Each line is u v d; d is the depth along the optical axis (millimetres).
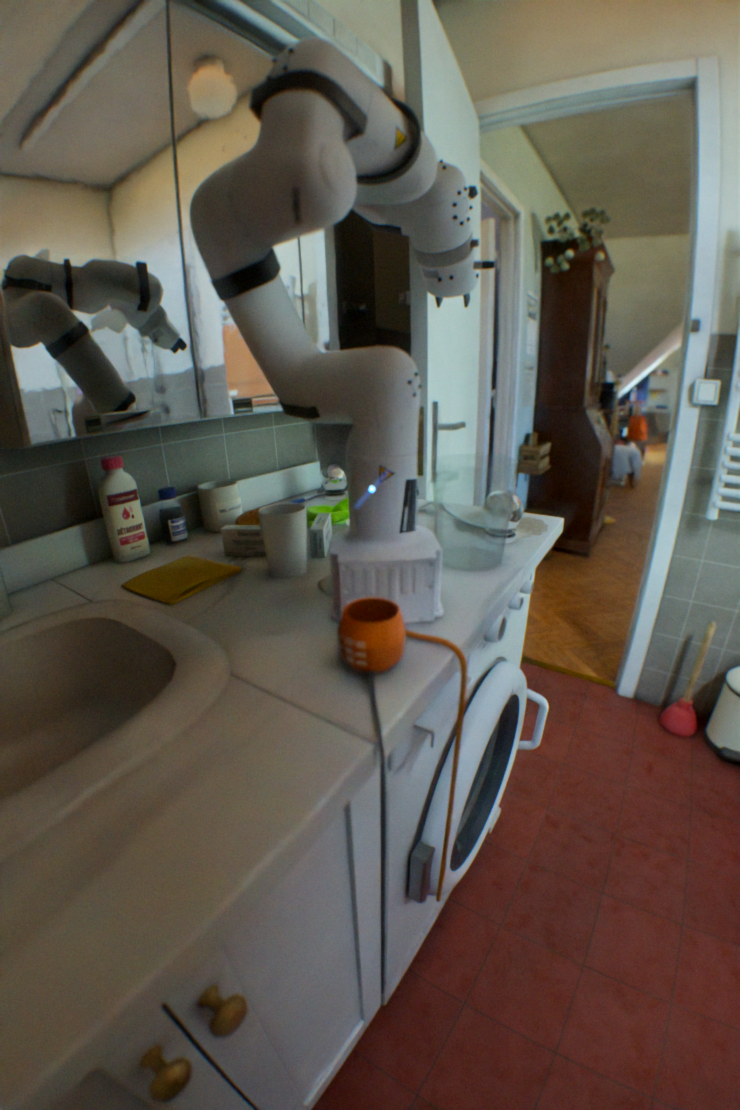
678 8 766
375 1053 700
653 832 1091
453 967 846
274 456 1035
